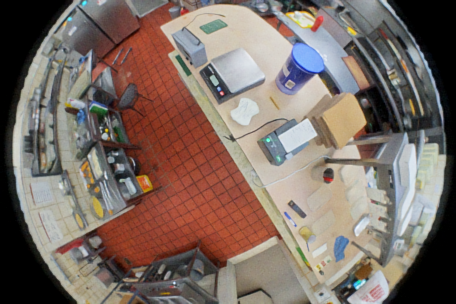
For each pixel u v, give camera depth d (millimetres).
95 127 1093
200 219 1832
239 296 1744
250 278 1784
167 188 1848
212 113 1016
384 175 286
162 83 1906
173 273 1536
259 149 687
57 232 338
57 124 755
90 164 962
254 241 1818
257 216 1835
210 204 1841
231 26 717
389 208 268
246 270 1793
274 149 565
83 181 959
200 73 672
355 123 506
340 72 995
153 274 1509
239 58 618
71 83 959
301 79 516
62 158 763
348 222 667
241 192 1848
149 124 1882
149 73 1915
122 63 1892
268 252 1807
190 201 1842
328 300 404
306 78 498
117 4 913
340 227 667
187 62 705
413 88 584
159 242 1813
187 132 1876
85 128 1017
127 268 1772
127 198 1291
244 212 1836
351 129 505
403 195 227
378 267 581
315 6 1411
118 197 991
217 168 1859
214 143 1871
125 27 1597
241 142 688
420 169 415
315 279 742
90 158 985
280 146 565
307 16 983
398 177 232
